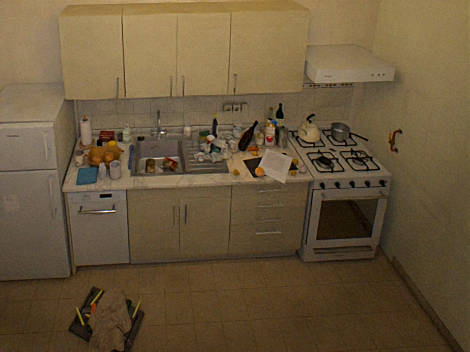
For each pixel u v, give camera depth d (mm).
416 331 2222
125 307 2333
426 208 2317
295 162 2535
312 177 2421
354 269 2619
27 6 2632
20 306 2402
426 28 2288
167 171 2719
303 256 2640
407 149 2480
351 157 2574
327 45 2806
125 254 2568
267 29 2409
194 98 2896
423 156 2335
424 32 2306
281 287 2500
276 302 2403
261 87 2530
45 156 2192
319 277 2565
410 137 2449
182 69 2464
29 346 2175
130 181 2409
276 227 2571
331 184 2443
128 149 2743
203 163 2572
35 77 2792
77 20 2334
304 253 2621
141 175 2461
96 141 2848
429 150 2283
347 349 2135
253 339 2194
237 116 2960
